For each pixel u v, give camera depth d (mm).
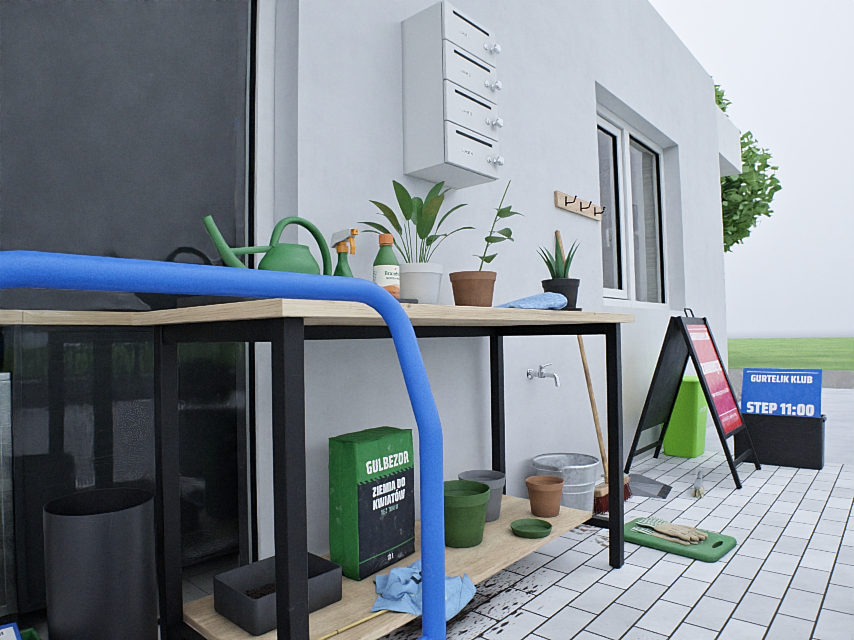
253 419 1633
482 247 2276
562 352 2743
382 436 1482
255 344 1638
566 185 2843
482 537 1652
